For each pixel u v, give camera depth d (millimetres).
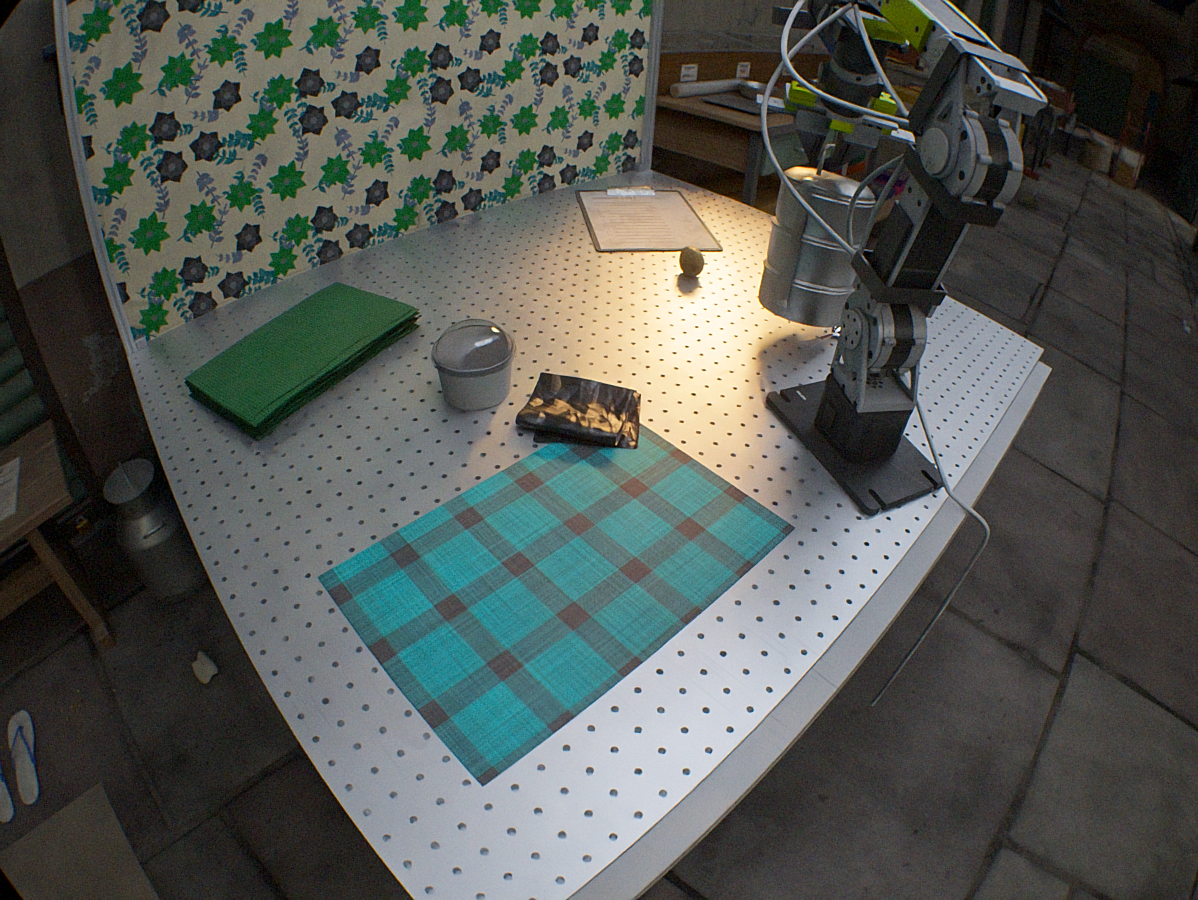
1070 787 1054
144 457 1480
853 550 622
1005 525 1673
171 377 776
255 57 736
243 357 767
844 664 526
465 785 437
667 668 517
